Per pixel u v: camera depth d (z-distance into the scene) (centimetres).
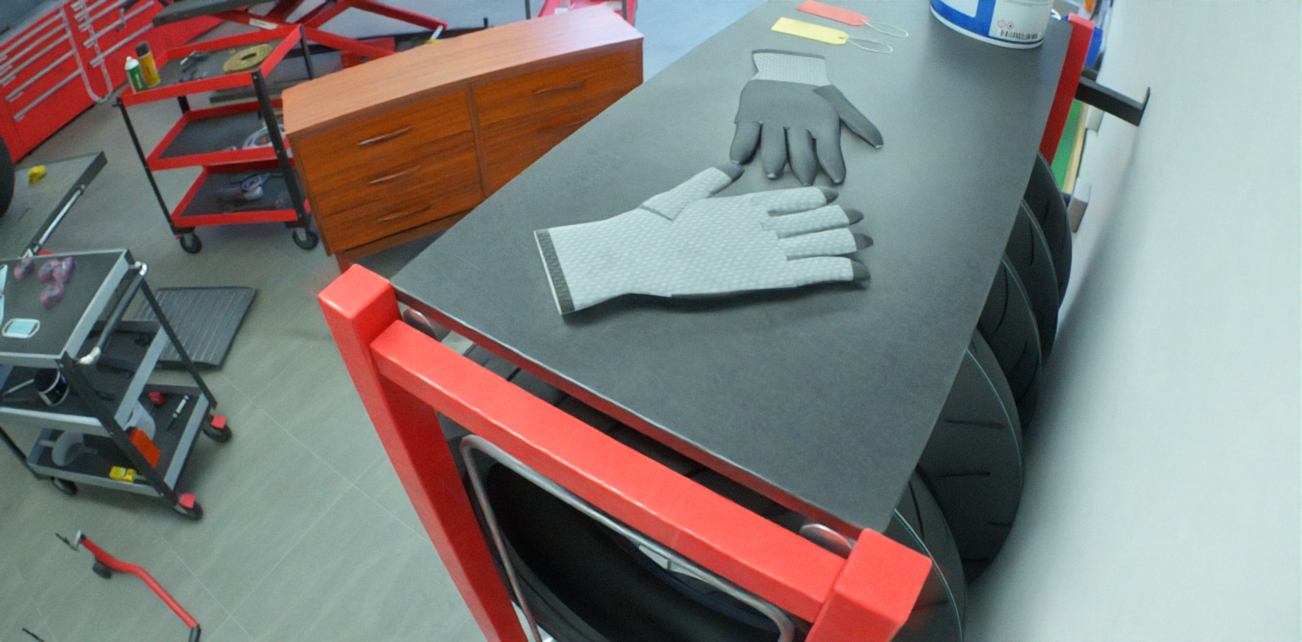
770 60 67.8
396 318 49.8
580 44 254.6
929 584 53.8
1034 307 87.5
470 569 74.2
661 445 53.1
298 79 404.0
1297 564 16.1
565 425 43.8
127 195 342.5
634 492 40.8
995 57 73.5
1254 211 31.5
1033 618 48.0
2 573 188.1
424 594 199.8
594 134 60.1
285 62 436.9
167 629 184.8
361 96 235.4
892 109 63.7
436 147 254.8
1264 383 24.3
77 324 153.0
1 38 334.9
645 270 46.2
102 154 248.0
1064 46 78.1
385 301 48.1
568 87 259.1
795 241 48.3
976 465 64.0
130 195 342.2
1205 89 50.2
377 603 197.1
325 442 234.5
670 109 62.8
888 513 36.8
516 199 54.3
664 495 40.7
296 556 205.8
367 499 220.4
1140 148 81.6
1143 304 54.8
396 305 49.2
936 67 70.4
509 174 277.4
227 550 205.4
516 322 45.9
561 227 48.6
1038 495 69.5
